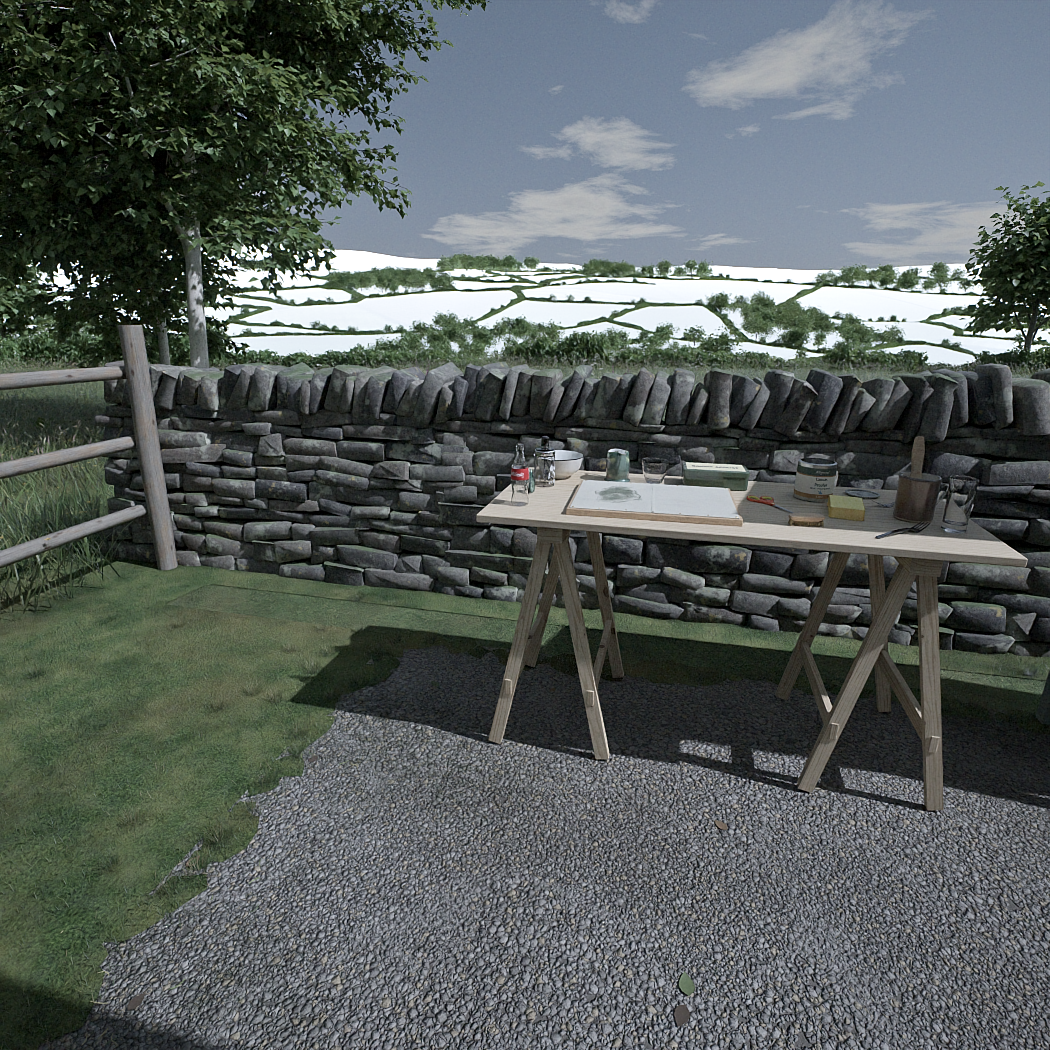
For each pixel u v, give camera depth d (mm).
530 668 2424
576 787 1804
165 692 2230
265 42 5481
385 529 3109
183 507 3353
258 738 1992
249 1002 1212
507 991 1243
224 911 1403
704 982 1263
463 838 1619
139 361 3023
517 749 1964
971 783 1827
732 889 1477
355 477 3086
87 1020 1171
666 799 1761
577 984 1258
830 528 1625
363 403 3029
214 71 4569
